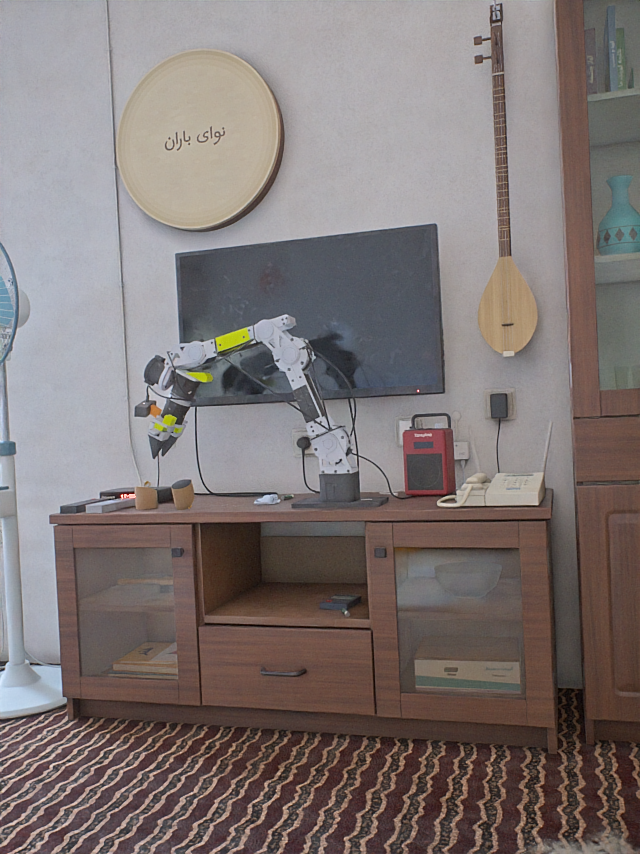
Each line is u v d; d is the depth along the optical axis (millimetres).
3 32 2535
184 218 2318
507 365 2124
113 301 2452
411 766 1681
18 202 2537
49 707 2110
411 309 2083
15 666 2226
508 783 1584
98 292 2465
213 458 2372
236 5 2311
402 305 2090
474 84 2127
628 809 1460
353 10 2214
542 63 2077
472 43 2126
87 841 1439
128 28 2411
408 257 2082
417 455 2009
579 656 2093
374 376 2116
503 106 2045
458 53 2137
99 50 2441
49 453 2531
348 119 2227
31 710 2086
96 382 2476
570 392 1900
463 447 2141
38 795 1630
